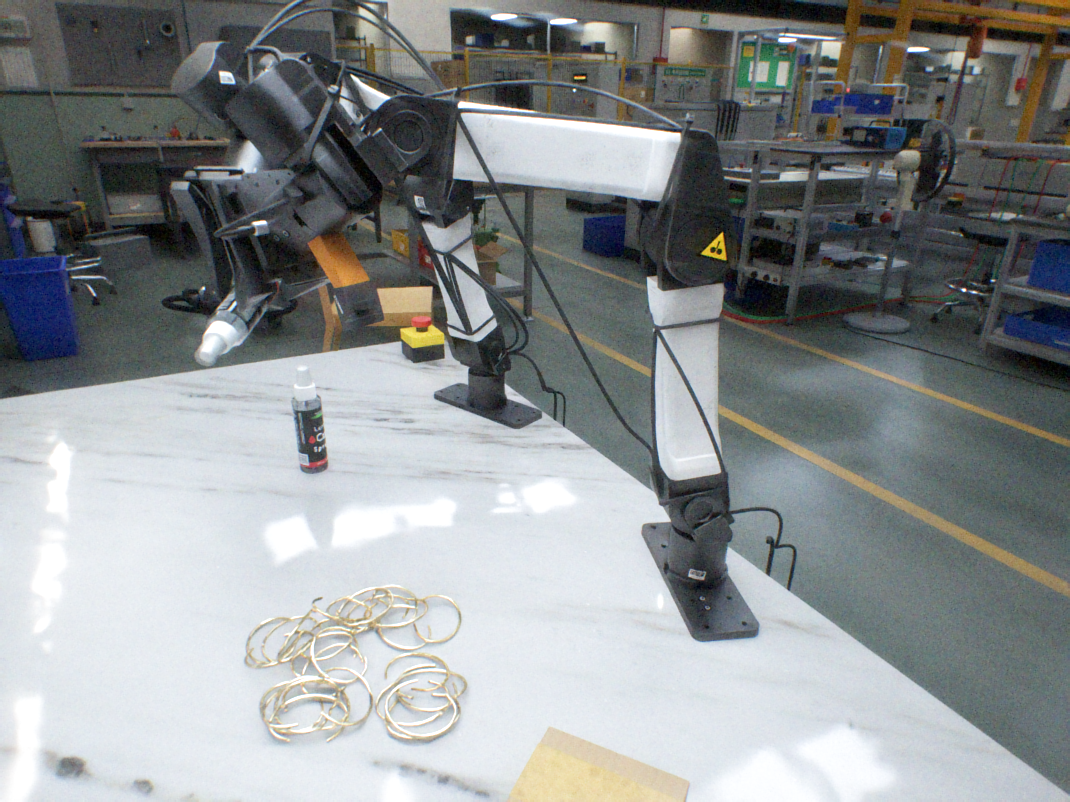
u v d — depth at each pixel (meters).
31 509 0.896
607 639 0.700
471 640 0.695
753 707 0.625
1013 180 4.859
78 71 6.155
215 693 0.628
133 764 0.560
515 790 0.489
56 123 6.229
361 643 0.689
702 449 0.693
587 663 0.670
